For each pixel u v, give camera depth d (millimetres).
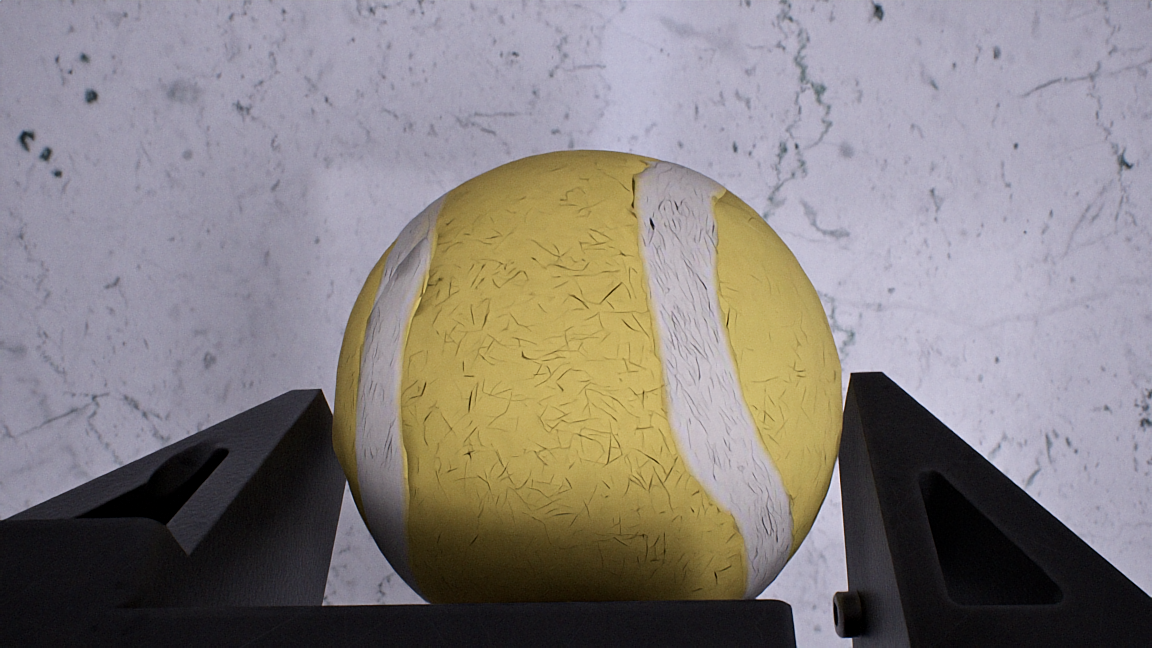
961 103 308
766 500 112
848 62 304
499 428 106
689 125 303
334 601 312
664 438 105
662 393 105
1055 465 324
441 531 112
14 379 297
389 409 113
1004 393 320
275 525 118
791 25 302
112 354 299
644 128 302
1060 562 108
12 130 290
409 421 111
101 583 87
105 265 296
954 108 308
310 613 83
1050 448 323
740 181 306
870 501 121
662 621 80
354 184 298
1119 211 316
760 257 117
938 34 305
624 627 80
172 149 293
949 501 119
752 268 115
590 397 104
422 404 110
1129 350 321
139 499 111
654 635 79
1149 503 327
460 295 110
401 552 119
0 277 294
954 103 308
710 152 304
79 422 300
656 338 106
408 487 113
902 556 110
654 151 303
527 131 300
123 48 289
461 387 107
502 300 108
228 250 298
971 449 120
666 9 299
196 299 299
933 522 124
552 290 107
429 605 83
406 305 114
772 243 122
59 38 288
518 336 106
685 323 107
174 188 295
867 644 125
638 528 107
